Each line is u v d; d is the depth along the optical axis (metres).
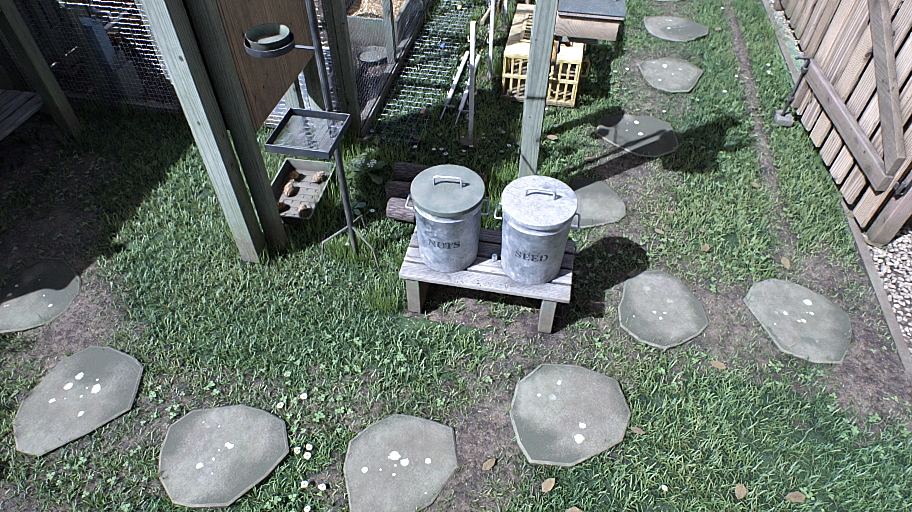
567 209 1.818
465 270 2.065
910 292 2.280
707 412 1.939
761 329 2.155
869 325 2.170
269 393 1.965
